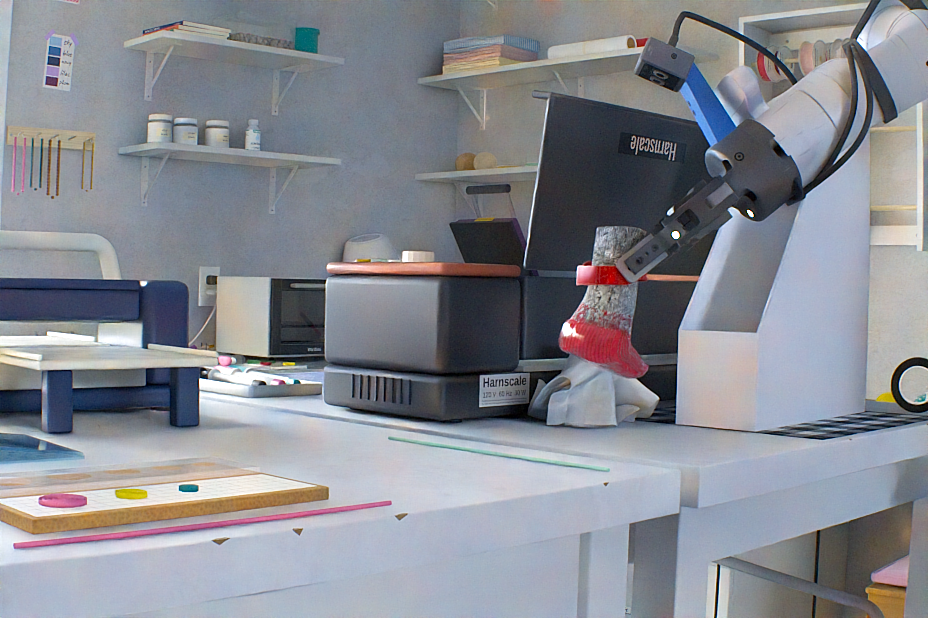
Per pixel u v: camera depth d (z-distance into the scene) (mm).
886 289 3126
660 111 3657
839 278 1254
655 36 3667
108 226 3341
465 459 929
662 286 1380
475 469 879
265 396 1374
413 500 746
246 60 3566
